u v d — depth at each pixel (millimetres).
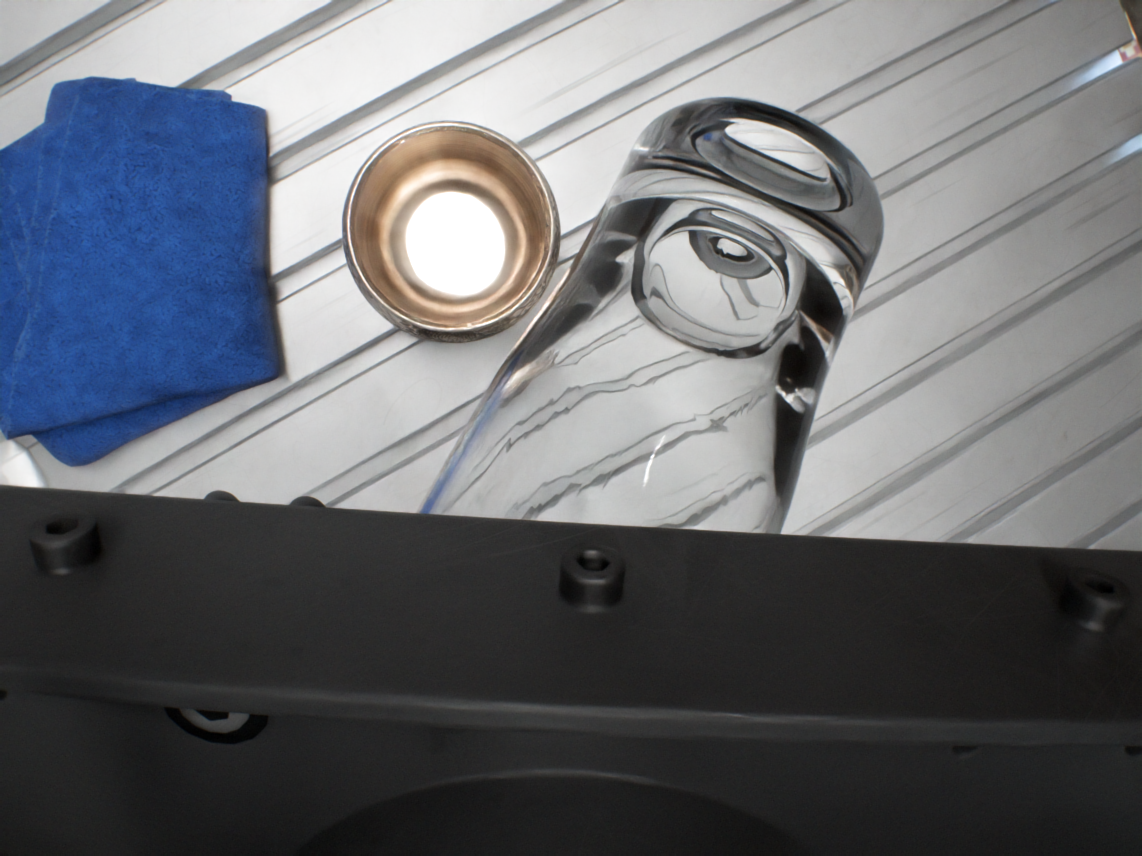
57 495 62
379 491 341
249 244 299
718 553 62
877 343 364
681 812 59
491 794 59
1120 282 378
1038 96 370
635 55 330
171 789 62
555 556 60
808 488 369
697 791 62
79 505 61
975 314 369
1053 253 370
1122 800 63
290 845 65
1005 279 368
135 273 280
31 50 297
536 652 50
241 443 331
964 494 381
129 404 290
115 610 50
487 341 339
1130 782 62
